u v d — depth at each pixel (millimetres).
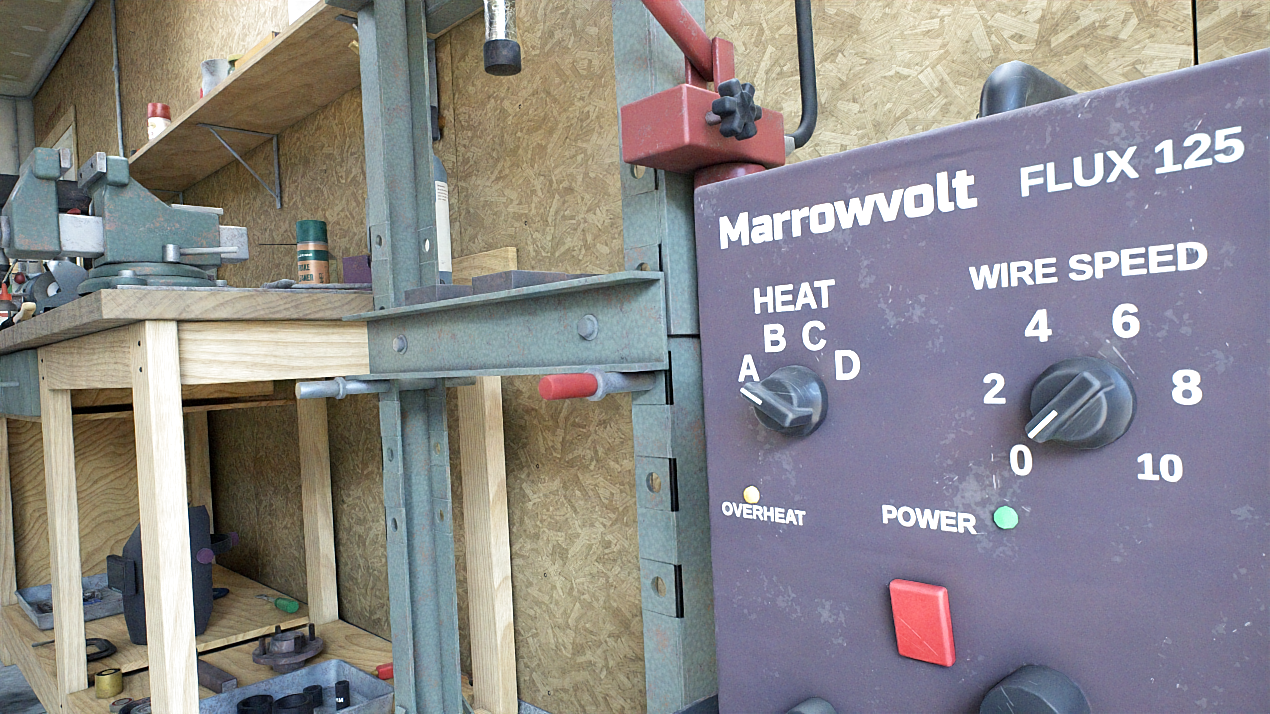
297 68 1740
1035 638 312
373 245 1141
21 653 2002
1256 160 257
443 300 933
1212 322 267
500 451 1442
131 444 2544
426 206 1175
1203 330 269
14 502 2334
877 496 358
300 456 2010
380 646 1771
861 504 363
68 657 1595
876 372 355
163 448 1065
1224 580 268
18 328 1482
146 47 3081
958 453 331
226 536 2048
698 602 768
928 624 335
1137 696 288
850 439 366
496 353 924
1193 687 276
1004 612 320
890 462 352
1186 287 272
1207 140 266
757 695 411
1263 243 257
